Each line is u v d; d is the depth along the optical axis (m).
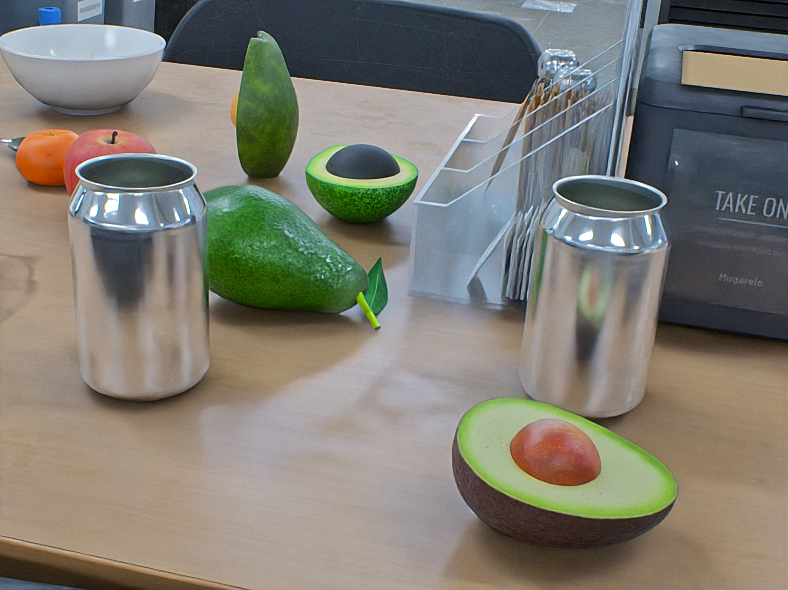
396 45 1.309
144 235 0.502
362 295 0.642
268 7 1.317
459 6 5.872
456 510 0.481
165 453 0.509
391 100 1.116
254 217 0.619
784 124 0.597
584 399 0.543
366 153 0.773
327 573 0.438
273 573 0.436
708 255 0.636
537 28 5.431
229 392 0.563
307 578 0.434
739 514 0.491
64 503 0.470
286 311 0.654
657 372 0.610
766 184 0.611
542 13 5.824
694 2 3.203
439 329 0.644
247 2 1.314
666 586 0.443
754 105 0.597
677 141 0.615
